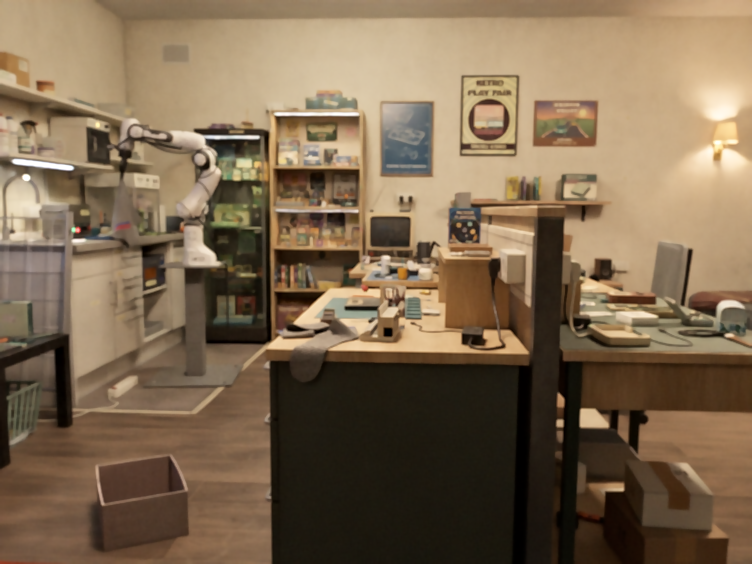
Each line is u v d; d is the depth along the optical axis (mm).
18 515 2251
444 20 5152
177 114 5338
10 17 3801
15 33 3851
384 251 4905
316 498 1464
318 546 1477
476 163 5263
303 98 5274
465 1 4742
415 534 1462
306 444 1451
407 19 5165
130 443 2948
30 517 2237
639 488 1608
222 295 5421
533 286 1396
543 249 1366
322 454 1452
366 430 1441
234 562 1964
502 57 5162
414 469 1445
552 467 1417
